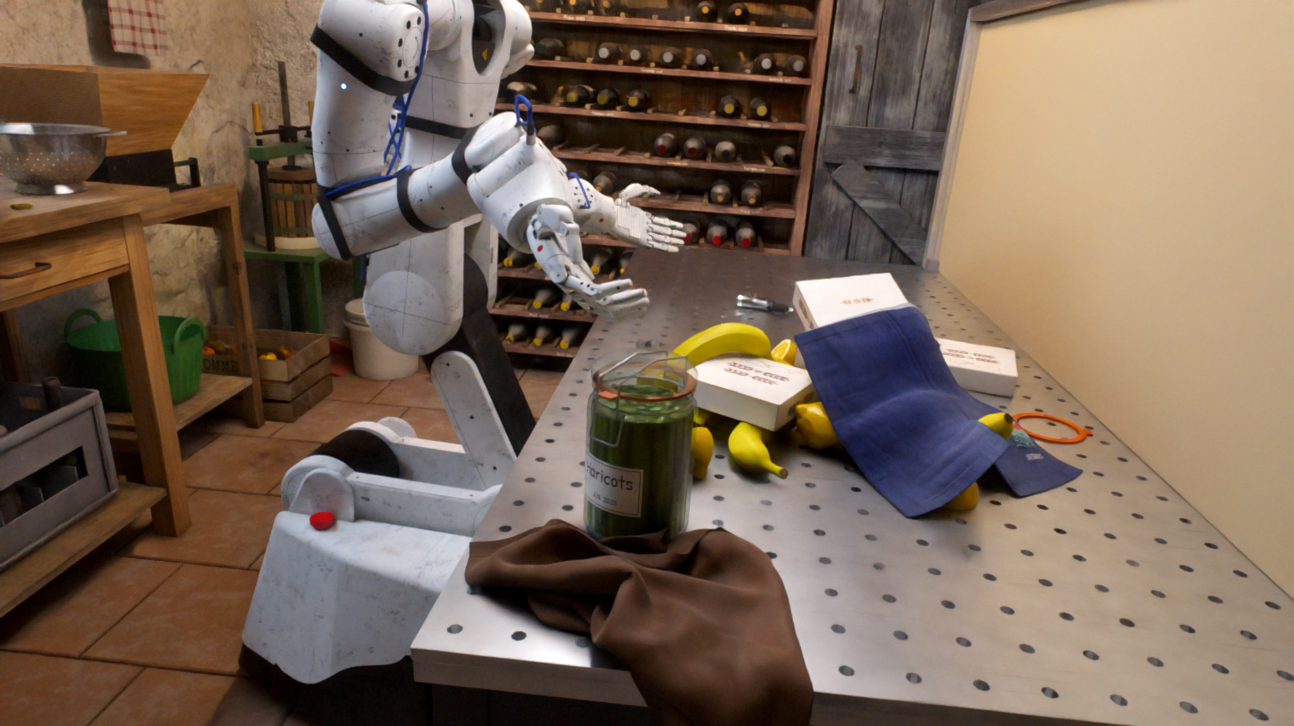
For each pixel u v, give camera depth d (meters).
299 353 2.651
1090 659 0.656
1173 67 1.044
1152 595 0.749
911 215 2.481
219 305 3.030
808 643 0.652
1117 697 0.620
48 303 2.241
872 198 2.446
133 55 2.492
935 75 2.336
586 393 1.127
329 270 3.380
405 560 1.324
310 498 1.422
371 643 1.332
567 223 0.793
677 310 1.557
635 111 2.863
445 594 0.682
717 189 2.886
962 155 1.935
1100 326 1.176
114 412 2.229
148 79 1.996
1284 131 0.825
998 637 0.676
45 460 1.678
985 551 0.802
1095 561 0.798
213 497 2.185
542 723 0.648
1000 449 0.853
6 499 1.618
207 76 2.214
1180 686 0.633
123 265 1.736
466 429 1.384
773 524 0.825
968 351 1.306
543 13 2.682
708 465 0.941
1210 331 0.917
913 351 1.020
